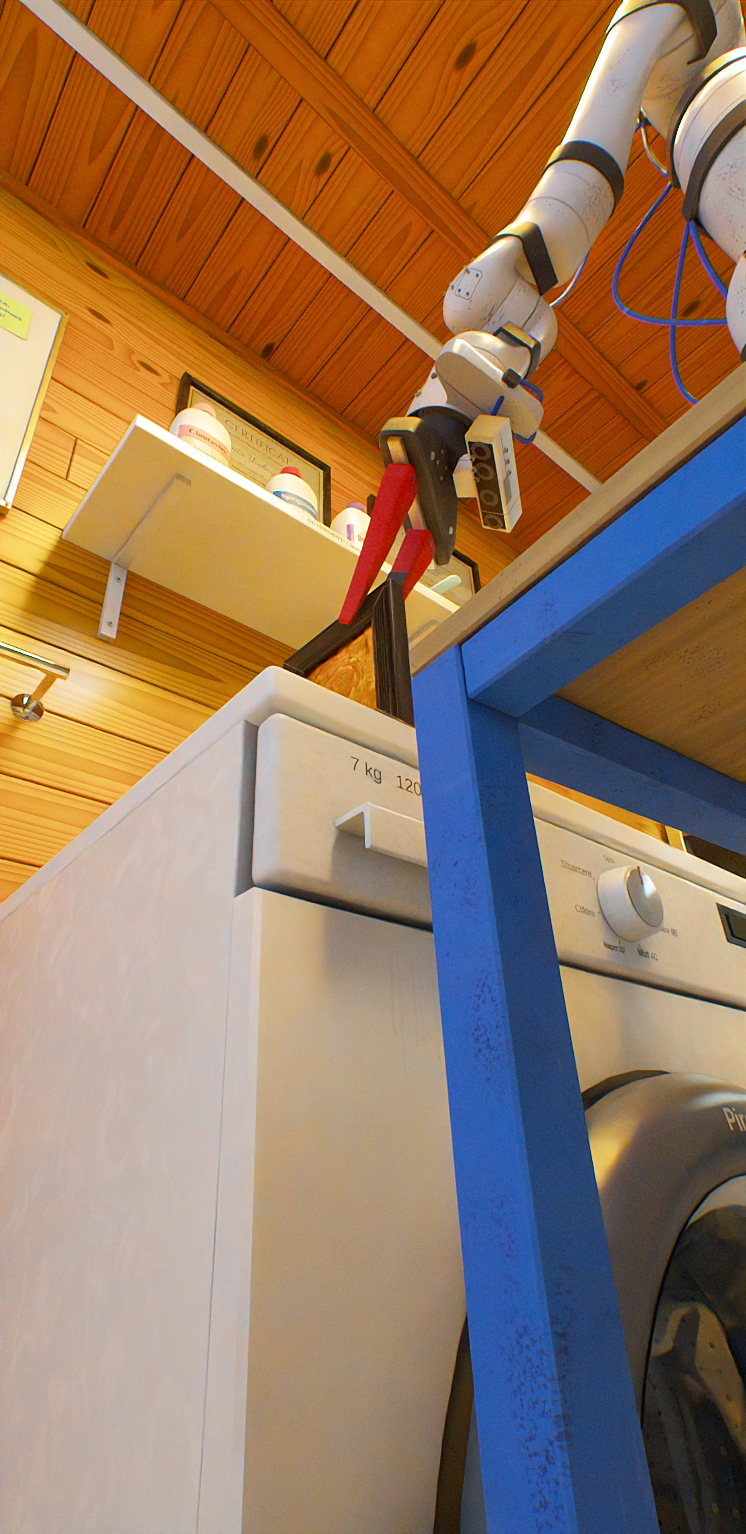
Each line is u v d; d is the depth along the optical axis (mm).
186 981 354
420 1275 301
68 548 1013
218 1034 318
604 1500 180
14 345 1092
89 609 992
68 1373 326
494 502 579
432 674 315
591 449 1755
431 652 320
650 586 244
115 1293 317
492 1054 230
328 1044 320
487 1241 213
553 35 1140
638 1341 299
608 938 489
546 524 1944
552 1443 182
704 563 236
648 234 1371
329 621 1175
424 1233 311
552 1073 231
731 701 352
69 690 920
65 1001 466
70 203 1297
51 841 823
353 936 355
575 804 536
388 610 502
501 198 1313
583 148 648
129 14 1104
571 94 1198
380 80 1174
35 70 1153
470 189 1300
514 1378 194
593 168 649
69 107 1190
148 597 1069
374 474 1657
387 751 429
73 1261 354
